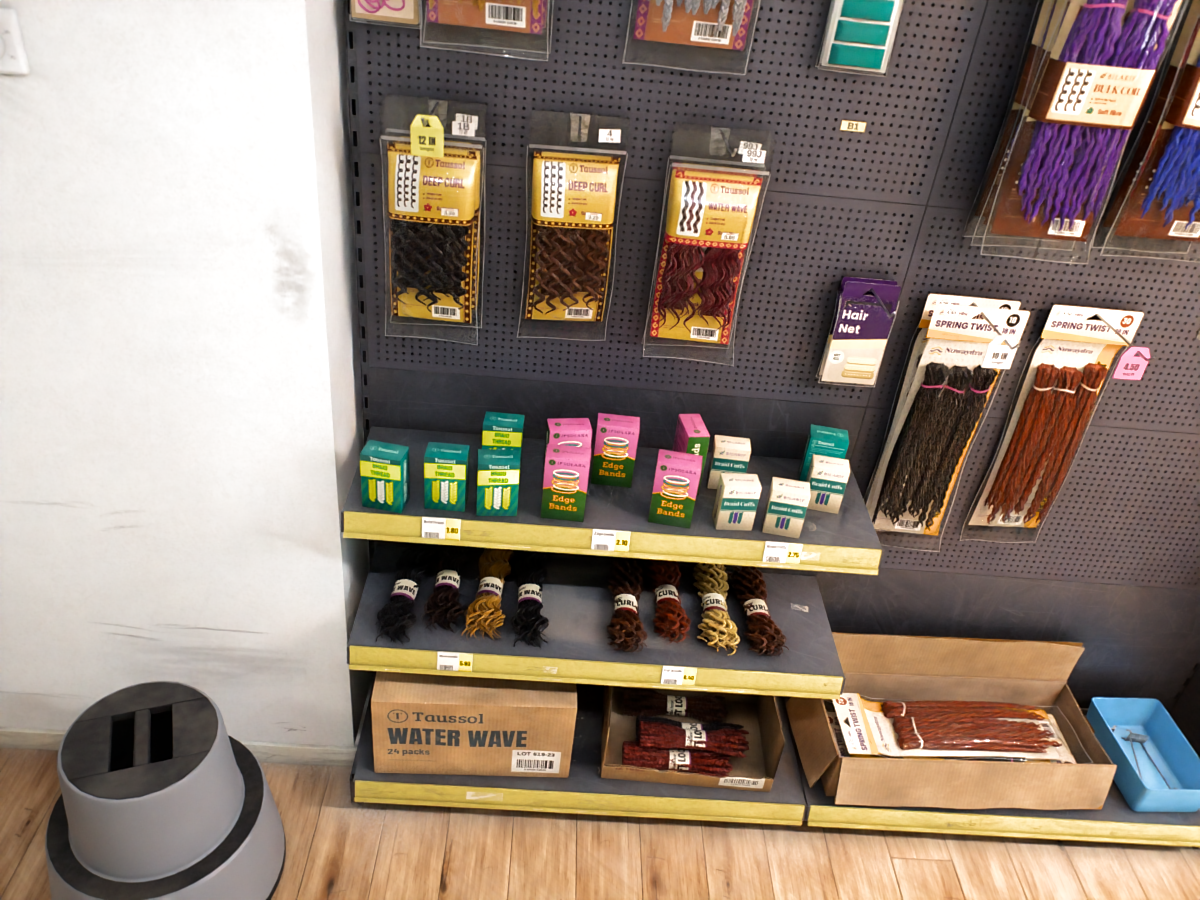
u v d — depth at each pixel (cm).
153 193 142.0
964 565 205.9
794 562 167.7
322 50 138.8
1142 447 189.1
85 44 130.4
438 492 163.5
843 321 168.4
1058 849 214.6
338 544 179.7
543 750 196.0
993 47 147.3
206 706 175.4
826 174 158.1
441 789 196.0
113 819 159.7
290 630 192.0
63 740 166.7
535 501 170.2
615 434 170.0
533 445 184.7
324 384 160.4
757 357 177.1
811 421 185.1
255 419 164.1
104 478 170.8
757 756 209.8
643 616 191.7
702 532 167.6
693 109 152.1
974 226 163.3
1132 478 193.3
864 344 170.9
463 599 190.6
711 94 150.8
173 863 168.6
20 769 205.7
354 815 204.5
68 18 128.5
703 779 200.7
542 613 189.6
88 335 155.0
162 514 175.4
